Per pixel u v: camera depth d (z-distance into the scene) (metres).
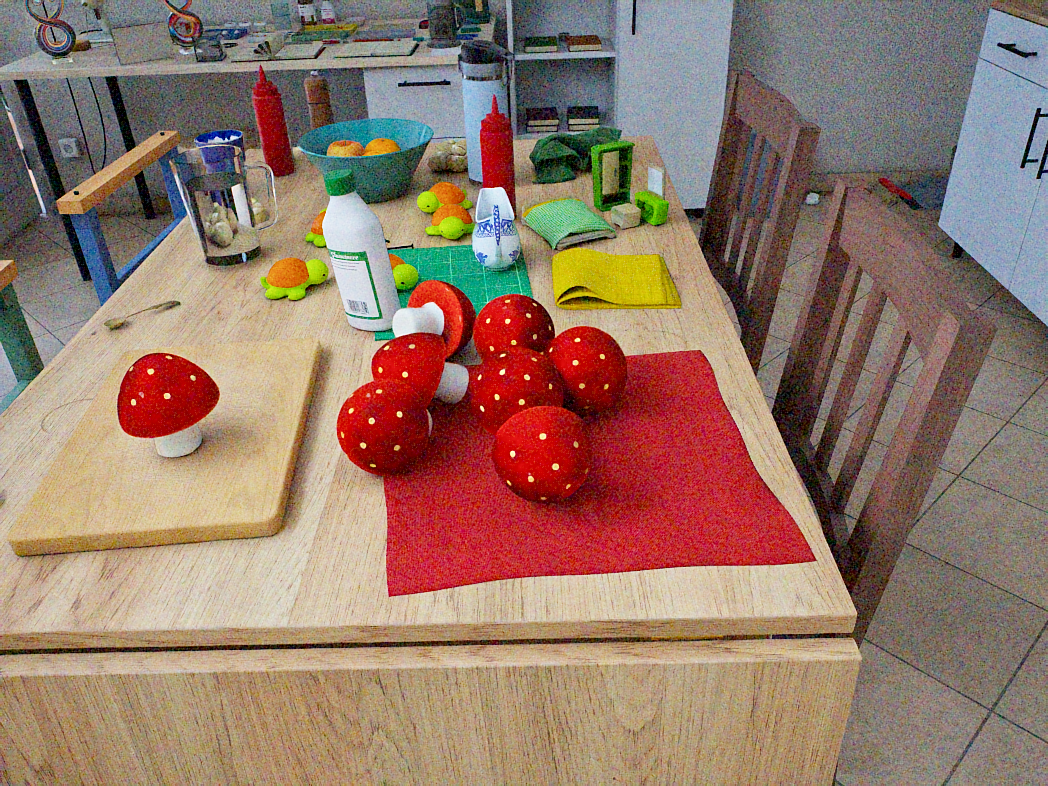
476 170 1.586
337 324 1.170
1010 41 2.558
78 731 0.748
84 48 2.967
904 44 3.363
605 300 1.194
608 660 0.702
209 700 0.726
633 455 0.895
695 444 0.907
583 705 0.726
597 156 1.442
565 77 3.410
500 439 0.805
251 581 0.759
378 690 0.718
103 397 0.989
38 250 3.426
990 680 1.536
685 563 0.758
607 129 1.751
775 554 0.763
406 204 1.560
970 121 2.806
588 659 0.703
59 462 0.884
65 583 0.765
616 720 0.736
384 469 0.851
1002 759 1.405
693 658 0.701
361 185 1.524
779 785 0.781
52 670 0.713
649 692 0.717
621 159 1.477
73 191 1.385
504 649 0.716
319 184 1.672
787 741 0.749
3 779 0.783
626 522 0.807
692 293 1.212
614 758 0.762
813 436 2.179
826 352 1.155
